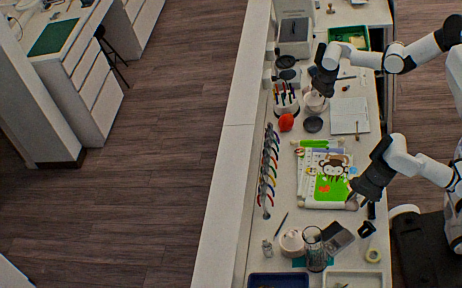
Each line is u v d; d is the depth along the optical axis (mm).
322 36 2517
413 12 3974
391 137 1461
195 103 3773
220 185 1696
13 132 3369
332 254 1620
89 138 3609
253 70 2100
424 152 2935
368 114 2056
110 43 4296
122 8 3985
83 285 2830
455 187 1426
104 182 3405
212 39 4344
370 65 1818
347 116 2061
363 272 1527
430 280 2146
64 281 2879
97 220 3172
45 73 3145
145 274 2796
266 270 1658
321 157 1932
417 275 2183
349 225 1704
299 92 2253
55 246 3093
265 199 1874
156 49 4447
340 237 1659
